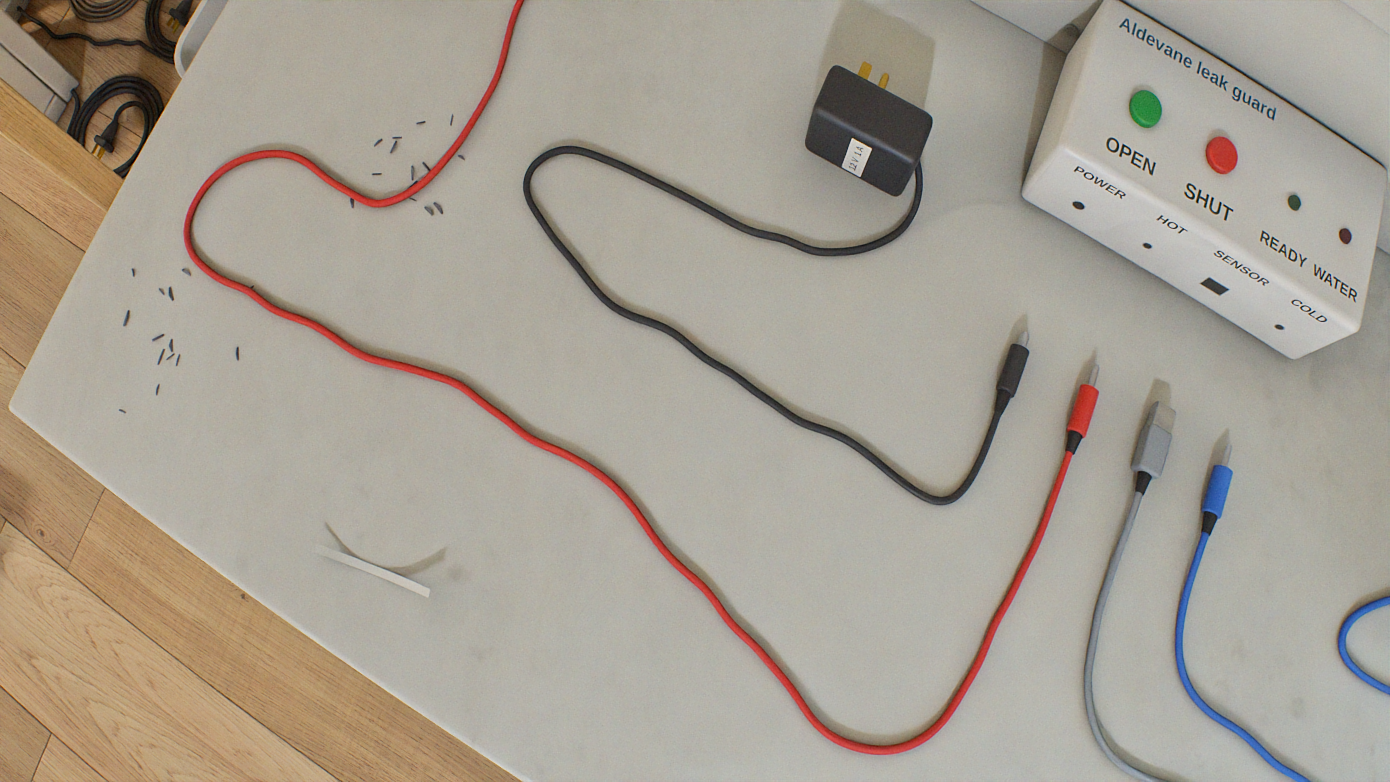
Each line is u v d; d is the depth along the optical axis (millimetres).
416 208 475
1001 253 469
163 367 456
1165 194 412
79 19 1365
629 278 466
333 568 435
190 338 460
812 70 492
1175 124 420
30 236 1285
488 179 478
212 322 462
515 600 432
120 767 1125
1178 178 414
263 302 460
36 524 1192
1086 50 436
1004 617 431
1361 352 459
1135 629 429
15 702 1140
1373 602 427
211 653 1158
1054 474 445
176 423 450
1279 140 419
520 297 464
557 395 453
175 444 448
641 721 421
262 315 462
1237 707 420
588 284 462
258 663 1156
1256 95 424
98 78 1341
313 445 448
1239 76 427
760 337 460
